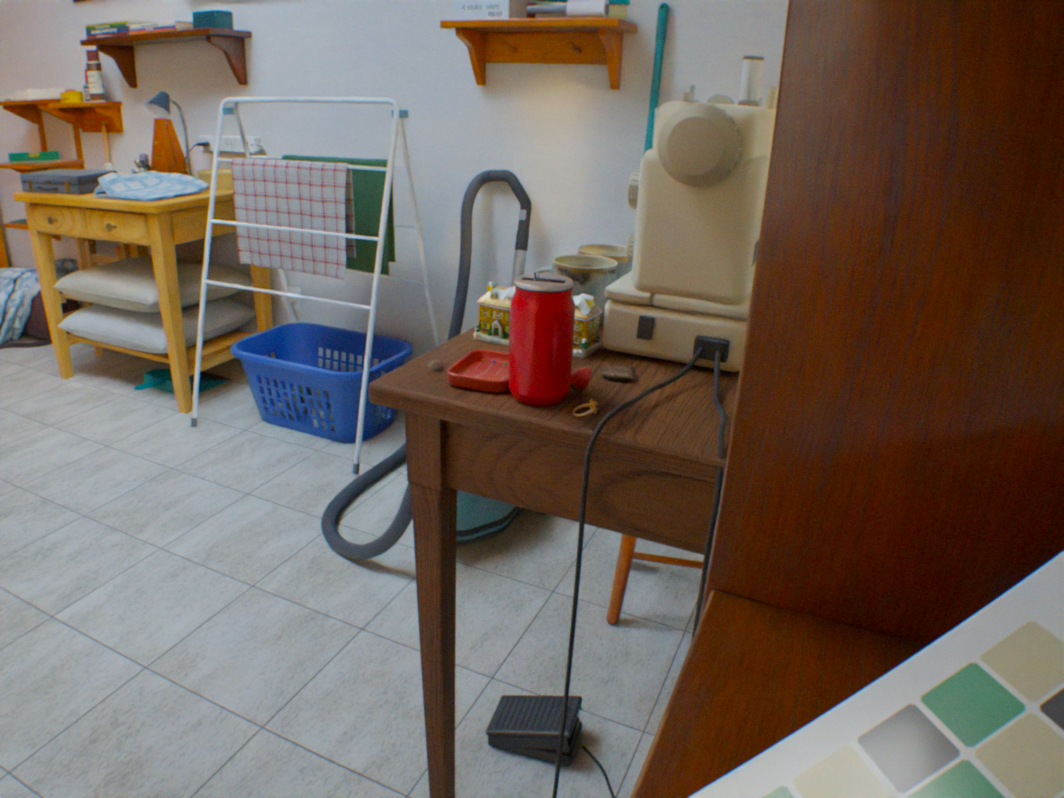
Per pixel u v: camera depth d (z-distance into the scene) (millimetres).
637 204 844
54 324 2639
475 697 1355
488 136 2208
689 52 1885
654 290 860
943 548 356
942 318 321
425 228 2414
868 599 383
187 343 2519
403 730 1275
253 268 2669
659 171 807
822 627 390
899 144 304
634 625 1559
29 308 3029
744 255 803
